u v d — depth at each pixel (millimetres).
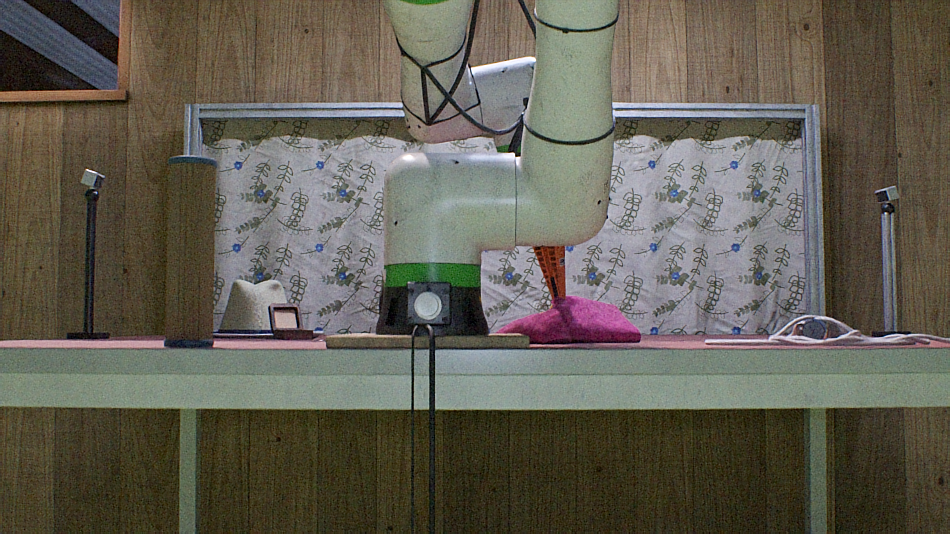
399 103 2405
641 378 1115
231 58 2548
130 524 2468
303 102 2536
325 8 2553
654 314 2417
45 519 2473
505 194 1191
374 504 2461
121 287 2512
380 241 2429
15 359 1107
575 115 1112
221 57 2549
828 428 2453
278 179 2445
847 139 2503
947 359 1106
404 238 1197
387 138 2456
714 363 1106
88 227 1712
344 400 1114
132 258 2516
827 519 2437
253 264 2451
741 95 2516
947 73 2511
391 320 1209
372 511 2460
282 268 2431
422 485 2462
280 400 1114
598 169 1165
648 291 2419
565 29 1042
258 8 2557
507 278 2440
